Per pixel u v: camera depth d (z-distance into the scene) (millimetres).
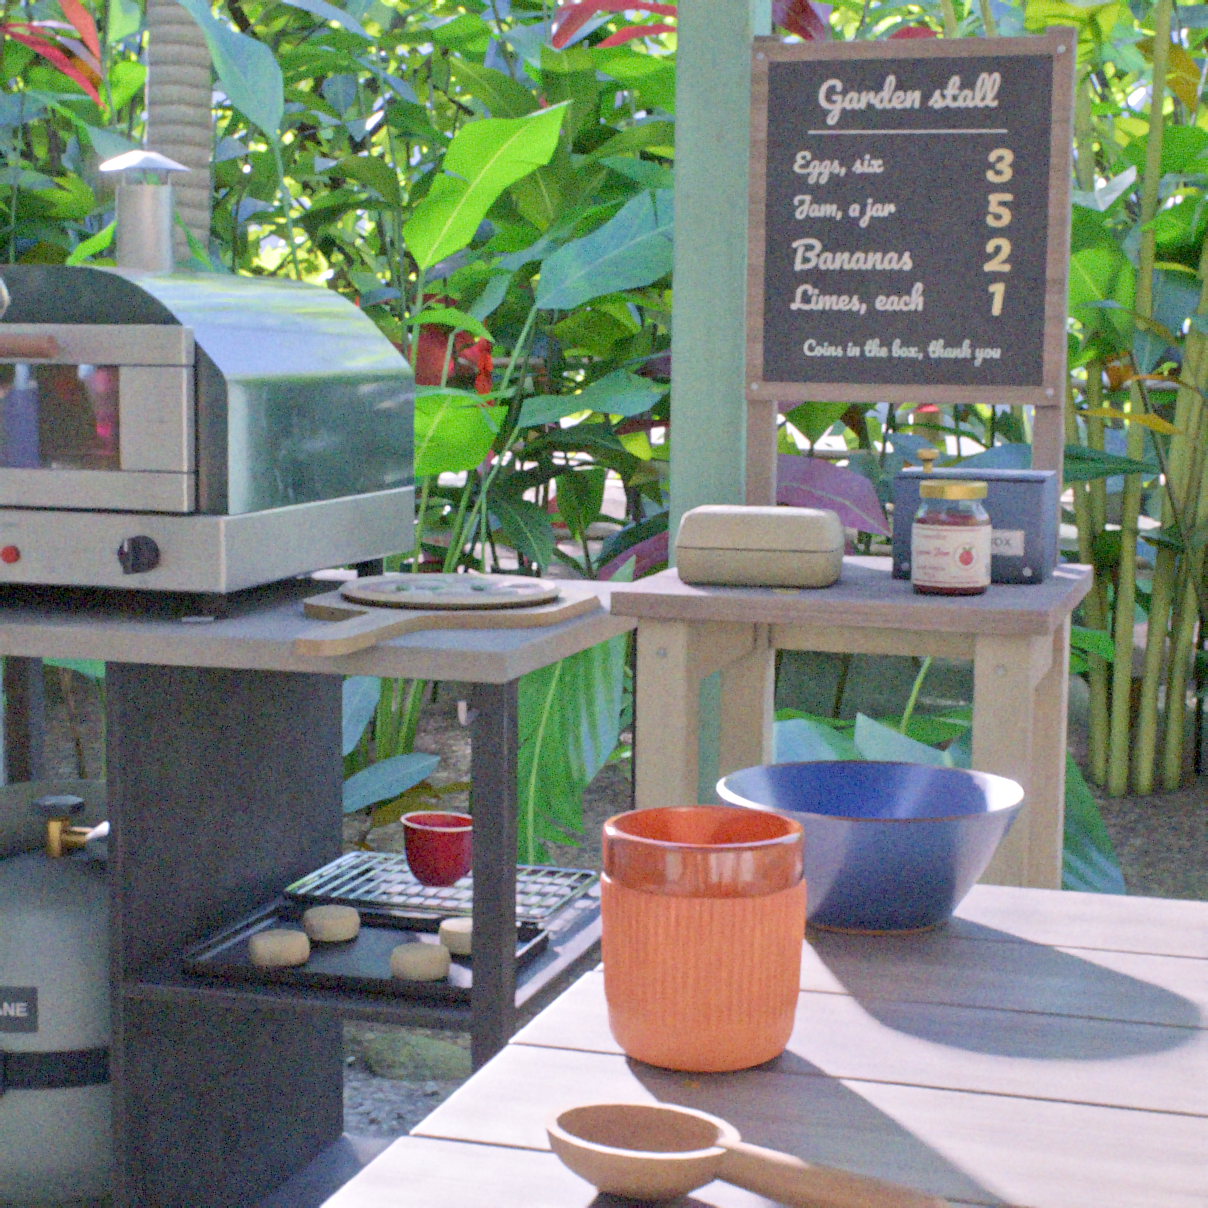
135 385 2159
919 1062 887
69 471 2190
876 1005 962
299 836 2590
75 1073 2390
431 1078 3911
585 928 2418
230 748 2411
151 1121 2278
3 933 2389
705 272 2561
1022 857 2091
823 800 1164
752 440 2499
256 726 2469
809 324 2454
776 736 3690
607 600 2416
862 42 2406
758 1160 722
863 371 2443
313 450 2349
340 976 2177
